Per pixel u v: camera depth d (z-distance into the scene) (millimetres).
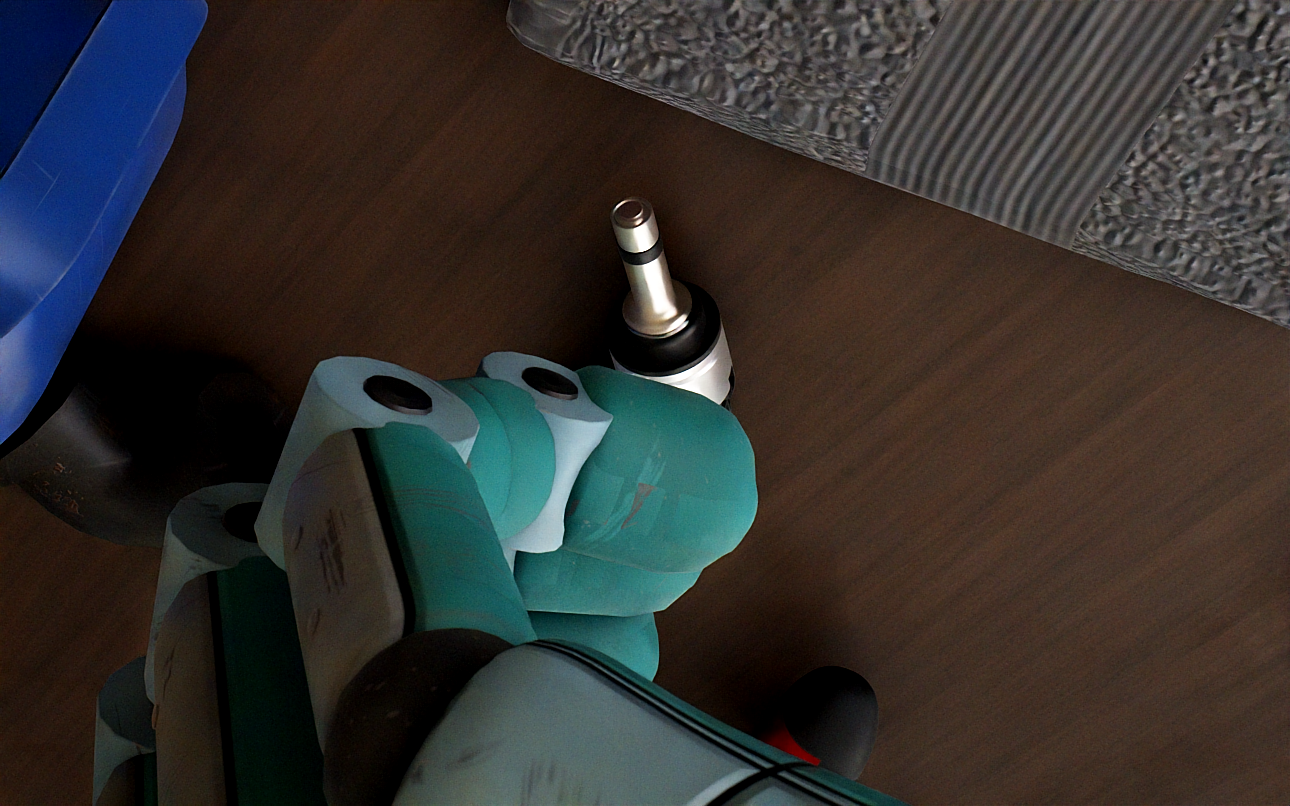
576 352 376
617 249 361
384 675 148
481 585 159
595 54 321
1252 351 353
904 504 385
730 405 368
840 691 391
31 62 304
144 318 387
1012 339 359
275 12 343
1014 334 358
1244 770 411
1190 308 350
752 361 371
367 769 144
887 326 362
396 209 363
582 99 344
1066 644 399
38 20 309
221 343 388
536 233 362
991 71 309
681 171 349
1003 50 306
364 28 342
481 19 338
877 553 393
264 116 356
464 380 203
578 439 205
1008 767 422
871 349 365
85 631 441
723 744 141
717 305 365
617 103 343
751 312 365
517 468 197
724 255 358
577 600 231
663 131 345
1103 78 306
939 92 313
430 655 148
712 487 210
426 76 346
